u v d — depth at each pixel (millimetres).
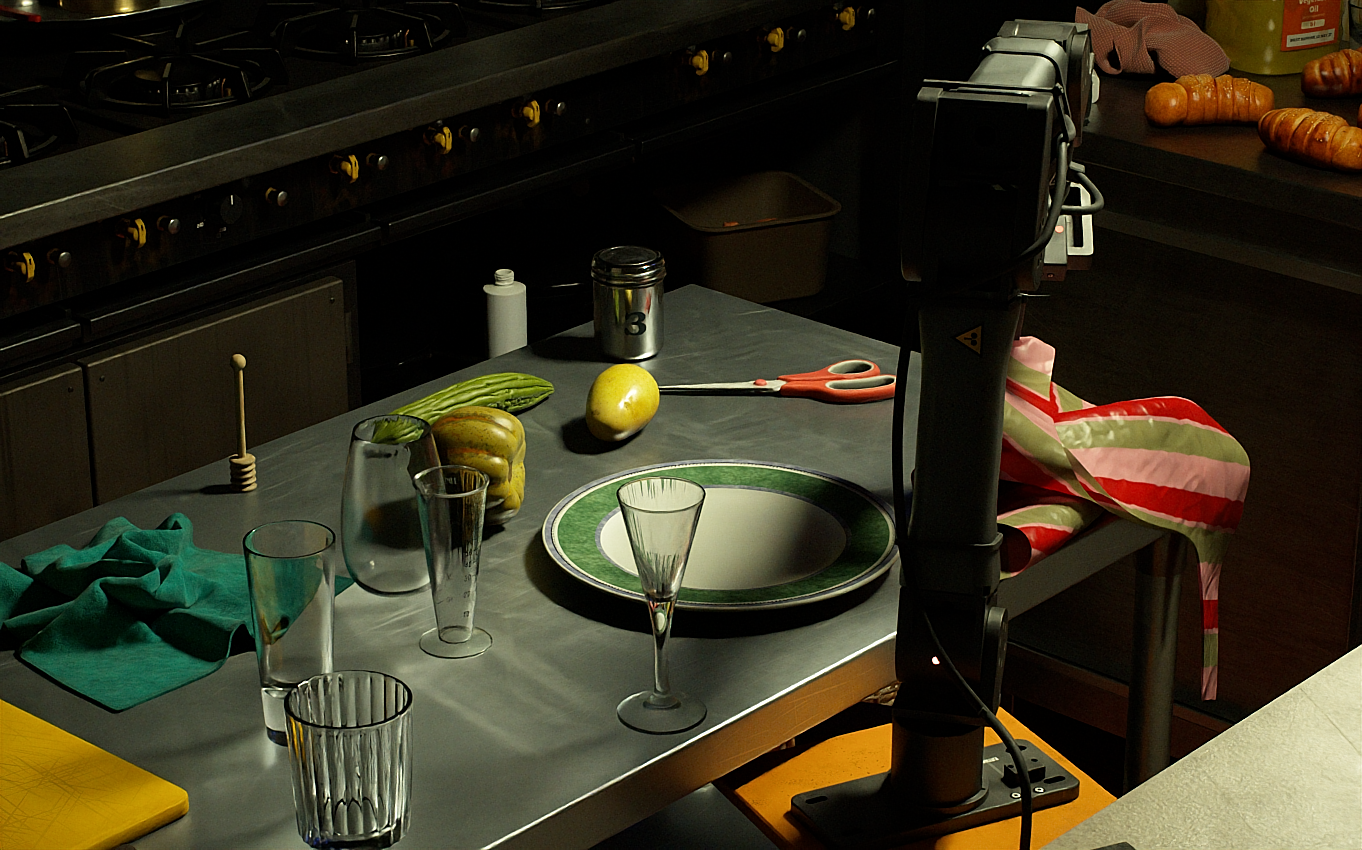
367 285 4138
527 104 3573
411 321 3830
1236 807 1375
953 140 2012
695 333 2730
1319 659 3510
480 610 2210
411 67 3494
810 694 2114
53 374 3116
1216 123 3483
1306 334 3398
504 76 3482
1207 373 3505
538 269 4053
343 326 3398
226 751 2015
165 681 2103
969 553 1998
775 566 2257
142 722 2053
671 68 3780
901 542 2001
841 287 4140
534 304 3811
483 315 3735
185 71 3474
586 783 1975
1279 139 3352
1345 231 3297
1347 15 3825
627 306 2641
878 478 2430
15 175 3126
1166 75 3676
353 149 3416
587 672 2119
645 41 3644
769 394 2595
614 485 2372
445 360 3892
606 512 2332
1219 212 3401
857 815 2028
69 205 3067
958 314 1977
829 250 4280
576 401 2581
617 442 2499
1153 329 3539
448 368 3866
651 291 2644
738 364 2660
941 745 2013
